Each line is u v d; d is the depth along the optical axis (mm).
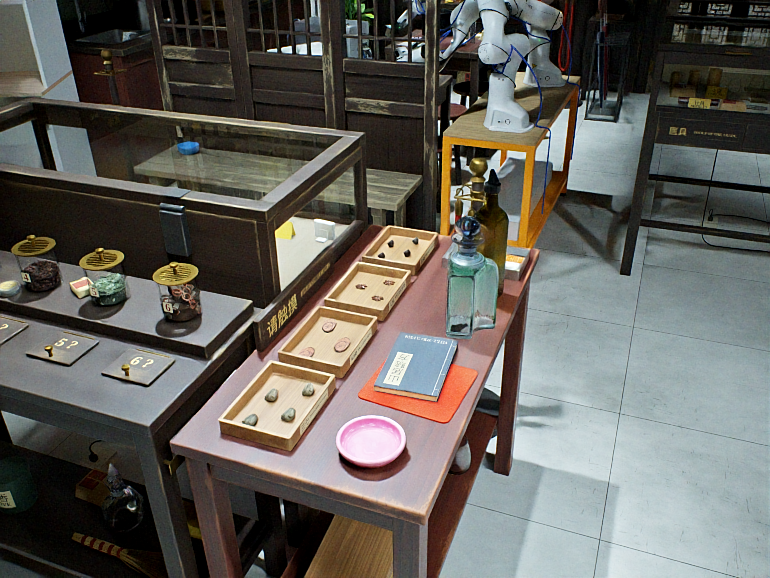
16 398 1388
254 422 1346
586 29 6096
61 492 2005
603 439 2466
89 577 1765
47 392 1363
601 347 2936
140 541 1852
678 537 2101
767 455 2385
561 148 5011
